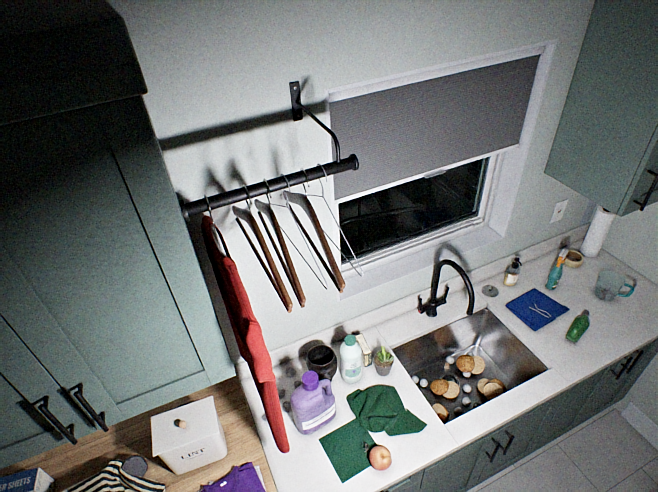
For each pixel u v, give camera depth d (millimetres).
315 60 1141
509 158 1822
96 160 698
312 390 1449
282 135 1229
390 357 1742
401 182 1582
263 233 1405
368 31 1156
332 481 1451
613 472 2228
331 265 989
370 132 1398
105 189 732
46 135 639
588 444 2350
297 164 1307
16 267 736
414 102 1402
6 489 1292
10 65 664
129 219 782
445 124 1518
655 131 1374
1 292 749
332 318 1823
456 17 1242
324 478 1460
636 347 1776
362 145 1417
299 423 1529
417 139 1499
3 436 952
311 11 1063
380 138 1431
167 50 980
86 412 1007
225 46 1027
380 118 1381
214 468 1415
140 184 744
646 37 1308
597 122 1550
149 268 860
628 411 2402
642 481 2182
